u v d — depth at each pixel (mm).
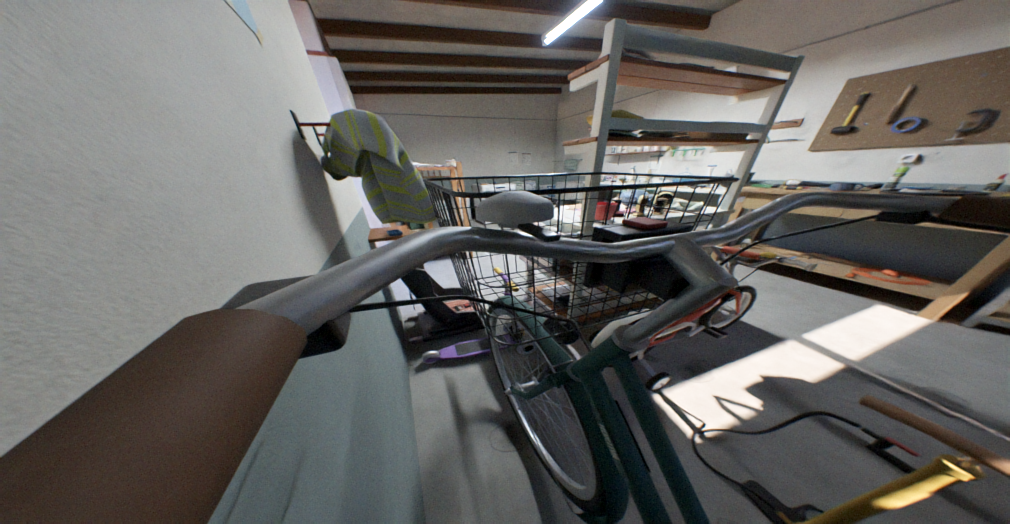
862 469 832
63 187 137
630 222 258
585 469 852
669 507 752
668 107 3156
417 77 3467
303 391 306
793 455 876
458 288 1780
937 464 444
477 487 812
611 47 799
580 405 458
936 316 1562
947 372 1197
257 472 207
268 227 336
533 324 576
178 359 56
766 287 2051
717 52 932
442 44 2777
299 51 872
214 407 51
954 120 1618
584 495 570
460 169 2392
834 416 570
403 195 713
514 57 3230
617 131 1015
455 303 1720
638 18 2344
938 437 438
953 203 247
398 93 3980
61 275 126
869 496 534
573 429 983
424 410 1077
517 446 928
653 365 1285
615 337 318
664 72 939
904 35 1705
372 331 753
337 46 2634
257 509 198
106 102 173
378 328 852
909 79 1715
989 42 1484
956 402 1050
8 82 127
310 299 88
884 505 515
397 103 4095
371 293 110
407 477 672
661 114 3253
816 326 1553
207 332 63
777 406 1053
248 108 376
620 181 3844
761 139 1240
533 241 180
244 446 55
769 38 2253
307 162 593
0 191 114
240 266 259
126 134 180
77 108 154
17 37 136
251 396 58
